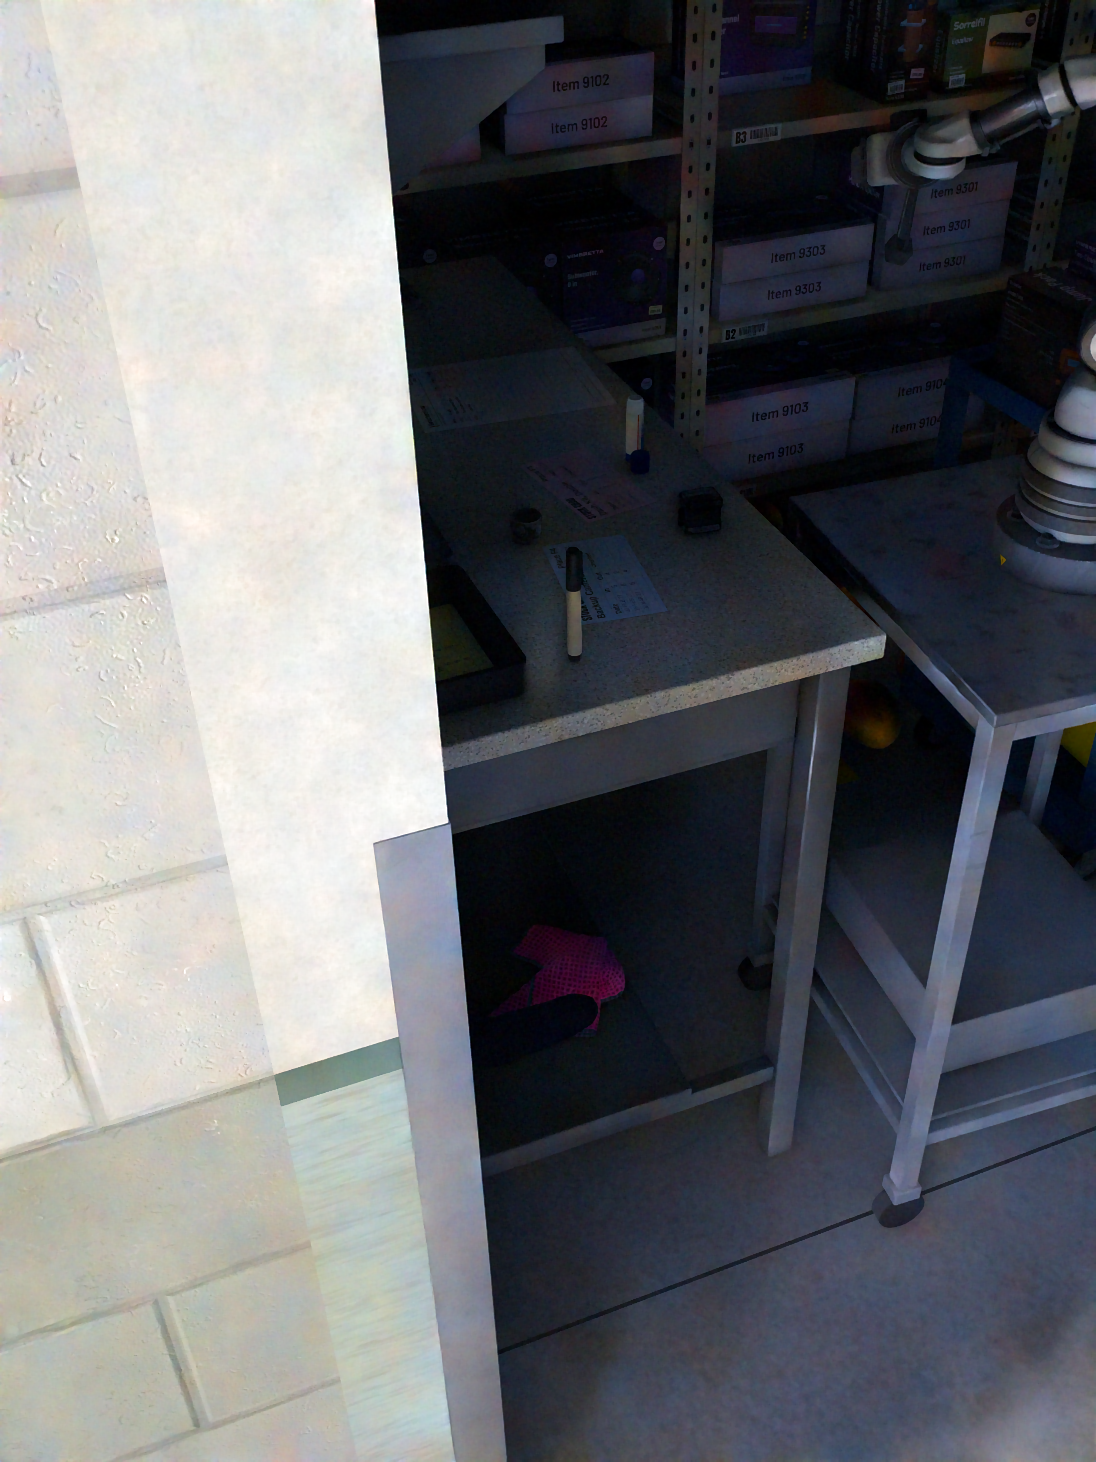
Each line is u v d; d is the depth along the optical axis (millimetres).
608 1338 1916
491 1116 1935
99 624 761
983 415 3822
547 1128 1917
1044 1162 2112
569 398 2073
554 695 1507
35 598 739
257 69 636
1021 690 1512
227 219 667
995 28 3137
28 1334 1068
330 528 778
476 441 1975
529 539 1744
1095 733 2317
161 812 844
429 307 2363
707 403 3423
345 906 939
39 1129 953
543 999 2079
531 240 3052
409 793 904
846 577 1745
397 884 942
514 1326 1934
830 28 3471
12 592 733
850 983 2106
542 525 1788
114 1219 1030
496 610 1639
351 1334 1220
